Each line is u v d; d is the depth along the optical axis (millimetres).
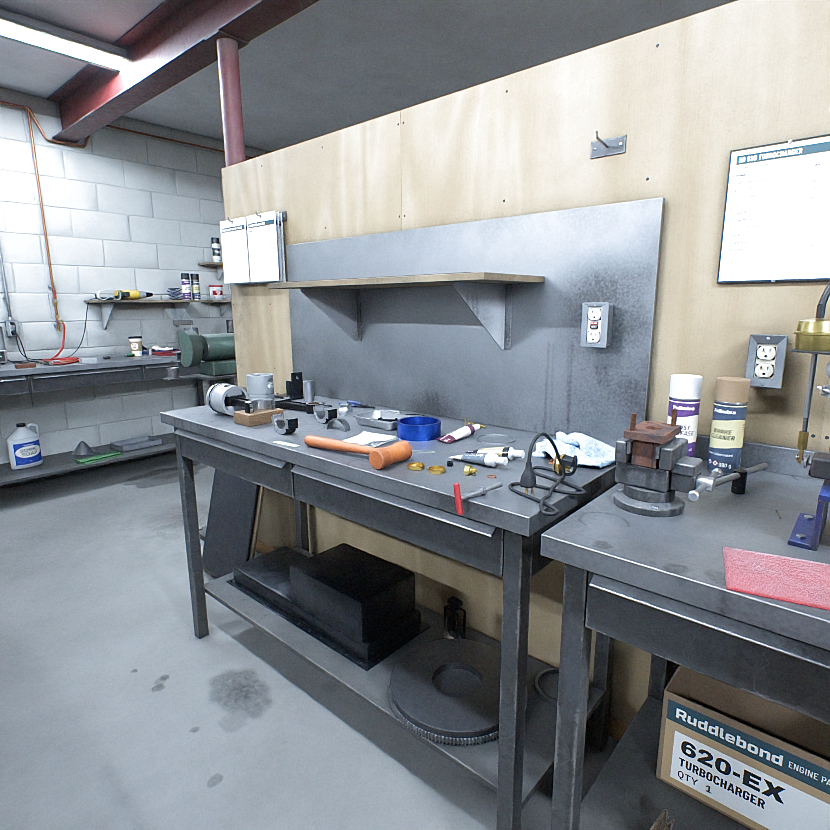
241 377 2663
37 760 1533
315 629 1807
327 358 2166
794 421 1179
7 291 3681
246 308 2537
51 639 2089
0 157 3584
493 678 1510
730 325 1231
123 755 1548
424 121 1701
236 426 1691
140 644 2055
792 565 774
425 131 1704
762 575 746
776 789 1018
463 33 2873
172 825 1339
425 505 1154
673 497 978
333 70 3317
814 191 1088
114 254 4178
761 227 1156
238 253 2416
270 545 2732
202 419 1798
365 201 1923
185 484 1959
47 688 1821
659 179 1281
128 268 4268
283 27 2799
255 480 1619
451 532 1127
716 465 1186
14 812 1376
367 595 1645
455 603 1699
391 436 1509
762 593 700
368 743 1585
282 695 1782
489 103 1543
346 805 1389
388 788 1437
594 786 1157
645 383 1355
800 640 664
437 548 1161
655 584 774
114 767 1508
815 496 1052
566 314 1465
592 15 2702
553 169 1448
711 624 740
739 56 1142
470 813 1365
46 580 2539
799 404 1168
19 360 3806
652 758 1227
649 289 1314
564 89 1396
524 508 1000
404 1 2566
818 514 810
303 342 2253
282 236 2237
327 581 1730
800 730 1187
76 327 4046
